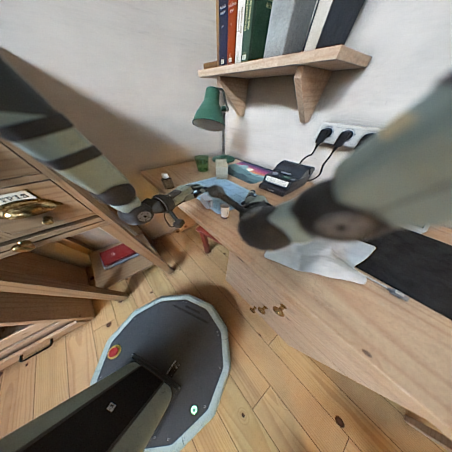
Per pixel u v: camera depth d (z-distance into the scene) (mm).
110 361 524
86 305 810
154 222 1110
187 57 556
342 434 532
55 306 653
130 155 687
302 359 684
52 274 759
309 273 318
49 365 663
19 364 665
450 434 174
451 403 183
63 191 313
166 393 435
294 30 355
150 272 1020
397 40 327
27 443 210
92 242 919
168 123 681
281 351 705
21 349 637
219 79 545
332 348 311
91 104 504
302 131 572
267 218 137
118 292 826
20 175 260
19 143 145
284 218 118
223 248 1188
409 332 238
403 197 66
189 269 1040
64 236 388
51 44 388
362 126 423
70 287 554
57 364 666
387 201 70
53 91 442
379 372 208
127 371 447
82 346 714
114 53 455
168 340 571
